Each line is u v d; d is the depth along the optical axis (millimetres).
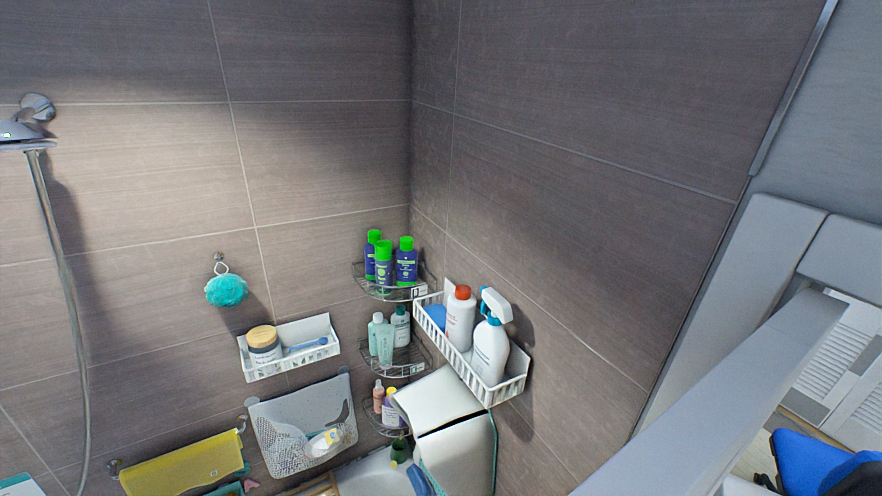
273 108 907
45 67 695
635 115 510
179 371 1088
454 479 1018
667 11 450
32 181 755
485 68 758
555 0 583
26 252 800
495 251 858
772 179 400
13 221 768
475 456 1015
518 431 930
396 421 1444
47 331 883
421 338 1367
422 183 1108
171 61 778
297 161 989
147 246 906
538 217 714
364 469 1646
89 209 820
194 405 1162
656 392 575
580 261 647
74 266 853
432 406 1021
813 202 375
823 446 1868
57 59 698
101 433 1056
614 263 588
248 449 1348
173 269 958
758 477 2234
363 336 1378
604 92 543
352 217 1141
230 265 1024
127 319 957
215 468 1219
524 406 885
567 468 793
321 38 892
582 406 716
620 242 571
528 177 715
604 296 618
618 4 500
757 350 293
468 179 893
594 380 675
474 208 897
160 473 1125
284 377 1284
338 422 1518
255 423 1310
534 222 726
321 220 1096
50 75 703
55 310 872
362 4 902
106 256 874
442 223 1051
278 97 902
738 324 439
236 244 1007
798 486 1697
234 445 1216
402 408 1098
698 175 458
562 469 809
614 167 554
